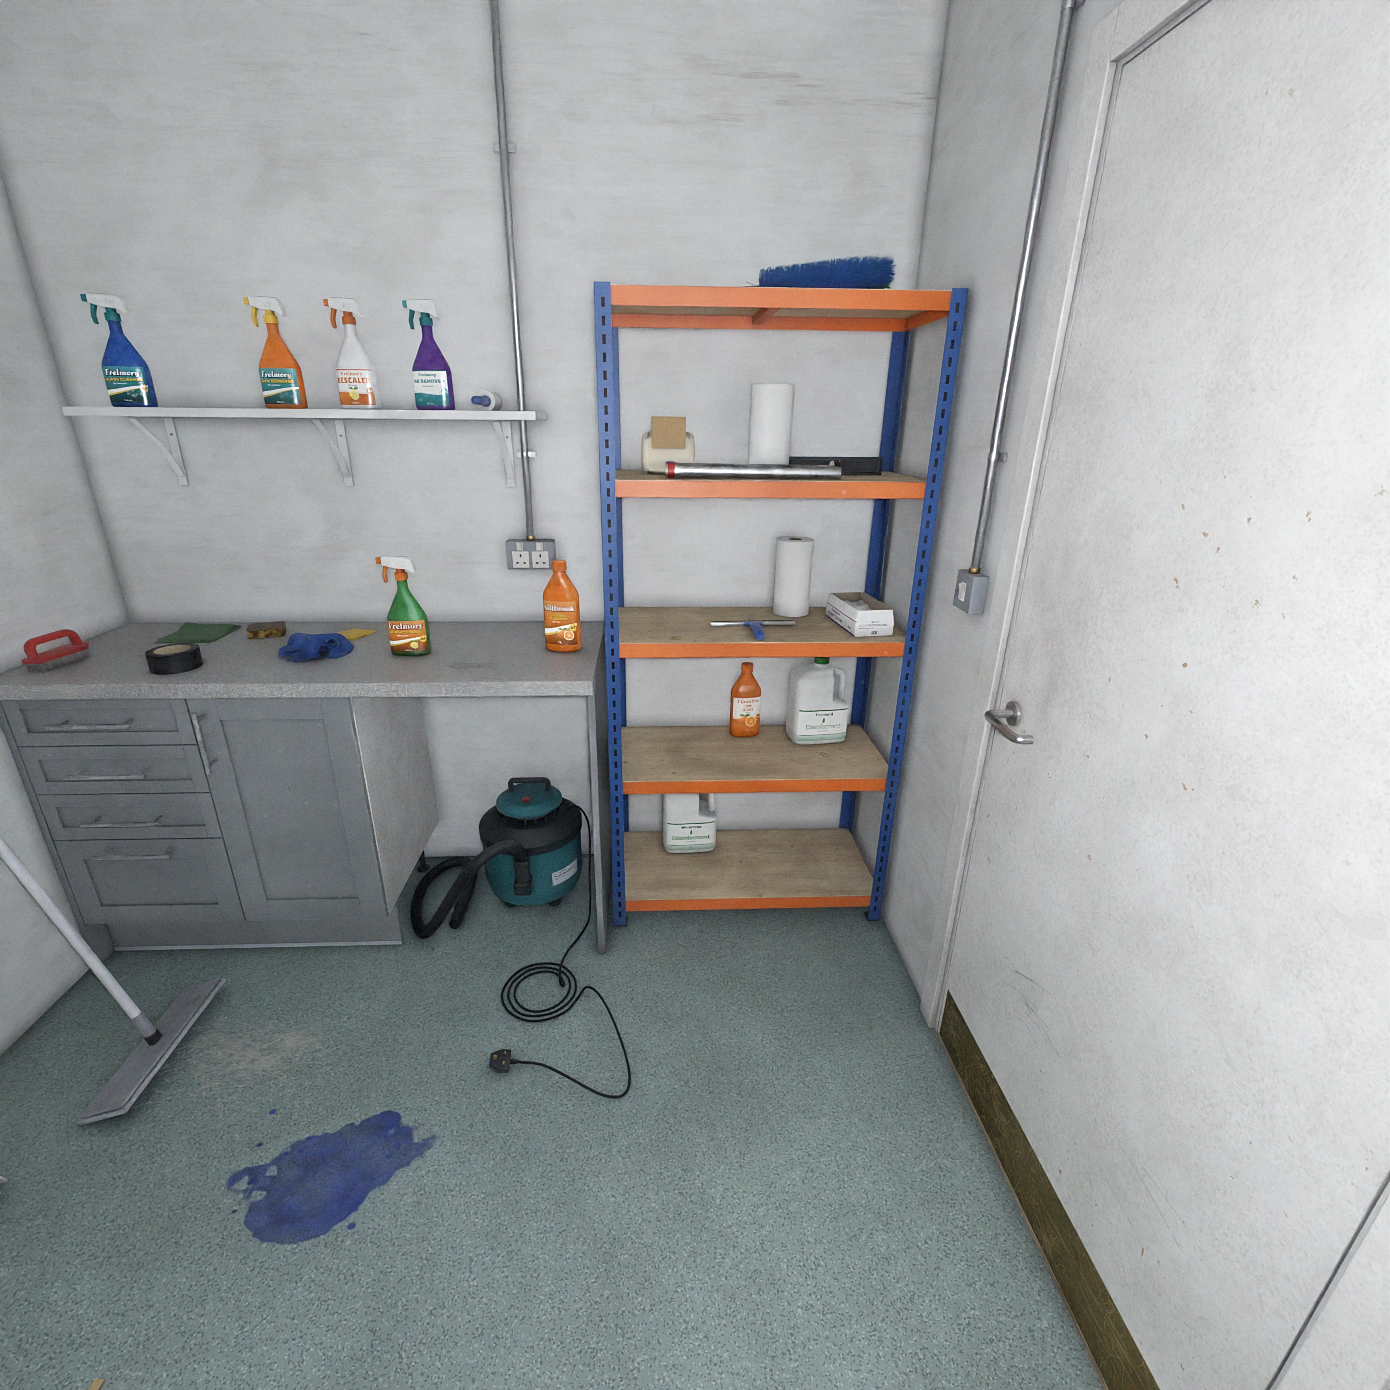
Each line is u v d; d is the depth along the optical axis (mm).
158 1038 1735
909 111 1786
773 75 1747
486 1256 1328
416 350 1938
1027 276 1343
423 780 2330
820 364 1995
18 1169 1474
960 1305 1261
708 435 2053
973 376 1593
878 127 1796
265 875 1943
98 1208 1403
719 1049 1772
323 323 1904
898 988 1969
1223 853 906
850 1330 1225
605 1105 1624
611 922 2218
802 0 1696
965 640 1643
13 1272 1297
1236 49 878
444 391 1847
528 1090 1659
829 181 1834
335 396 1972
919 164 1829
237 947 2096
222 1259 1320
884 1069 1721
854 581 2234
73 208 1786
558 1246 1346
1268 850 840
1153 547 1028
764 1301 1264
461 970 2019
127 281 1849
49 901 1575
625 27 1700
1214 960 922
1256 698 855
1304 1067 796
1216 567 914
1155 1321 1036
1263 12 839
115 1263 1312
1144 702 1049
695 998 1928
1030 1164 1374
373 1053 1752
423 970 2017
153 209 1794
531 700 2336
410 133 1759
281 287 1869
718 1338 1213
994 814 1510
